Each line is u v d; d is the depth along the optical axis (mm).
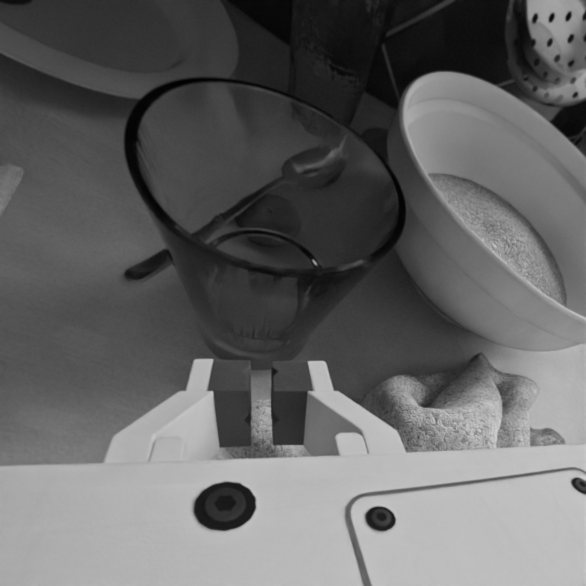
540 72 240
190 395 75
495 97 228
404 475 59
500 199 286
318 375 92
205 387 79
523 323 191
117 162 196
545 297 165
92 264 175
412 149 158
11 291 156
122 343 172
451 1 255
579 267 285
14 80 185
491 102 231
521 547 52
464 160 266
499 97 229
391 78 305
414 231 183
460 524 53
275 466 55
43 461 144
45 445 146
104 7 217
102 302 173
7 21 188
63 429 151
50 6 202
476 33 268
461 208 254
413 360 248
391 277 261
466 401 186
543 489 63
